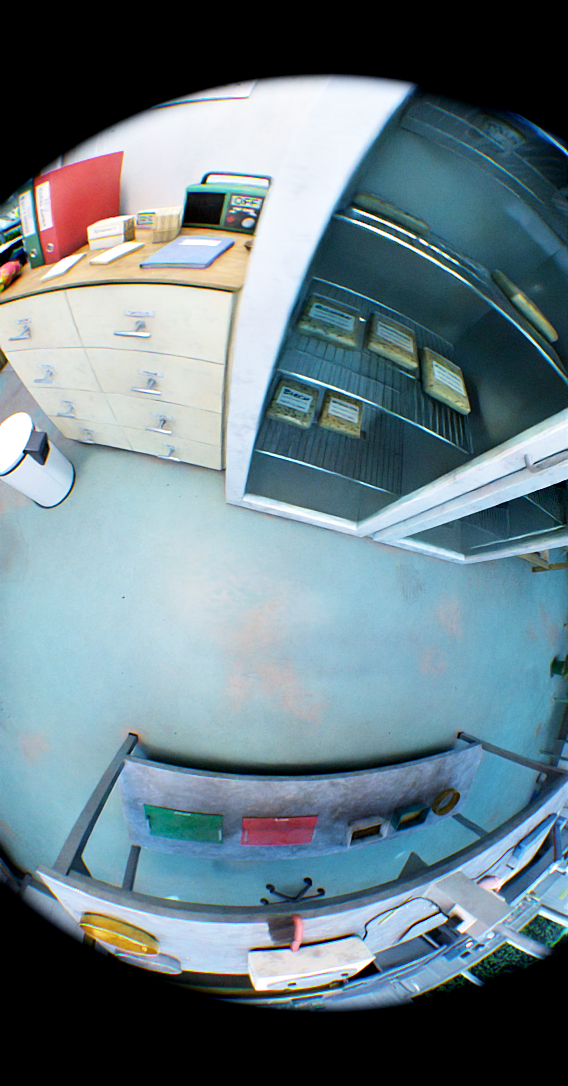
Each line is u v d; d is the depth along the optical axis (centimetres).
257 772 94.7
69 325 30.2
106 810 57.8
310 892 75.2
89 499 91.4
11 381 69.8
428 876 28.2
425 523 95.6
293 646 114.0
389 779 93.7
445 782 103.4
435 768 102.9
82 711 71.8
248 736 98.0
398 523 109.7
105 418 71.8
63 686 70.7
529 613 182.1
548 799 46.9
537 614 187.4
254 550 116.0
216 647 102.4
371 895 23.8
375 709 121.2
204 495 112.1
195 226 31.4
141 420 74.5
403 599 138.1
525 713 166.2
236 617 107.9
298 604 118.4
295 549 122.7
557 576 213.5
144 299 31.0
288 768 100.0
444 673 139.9
